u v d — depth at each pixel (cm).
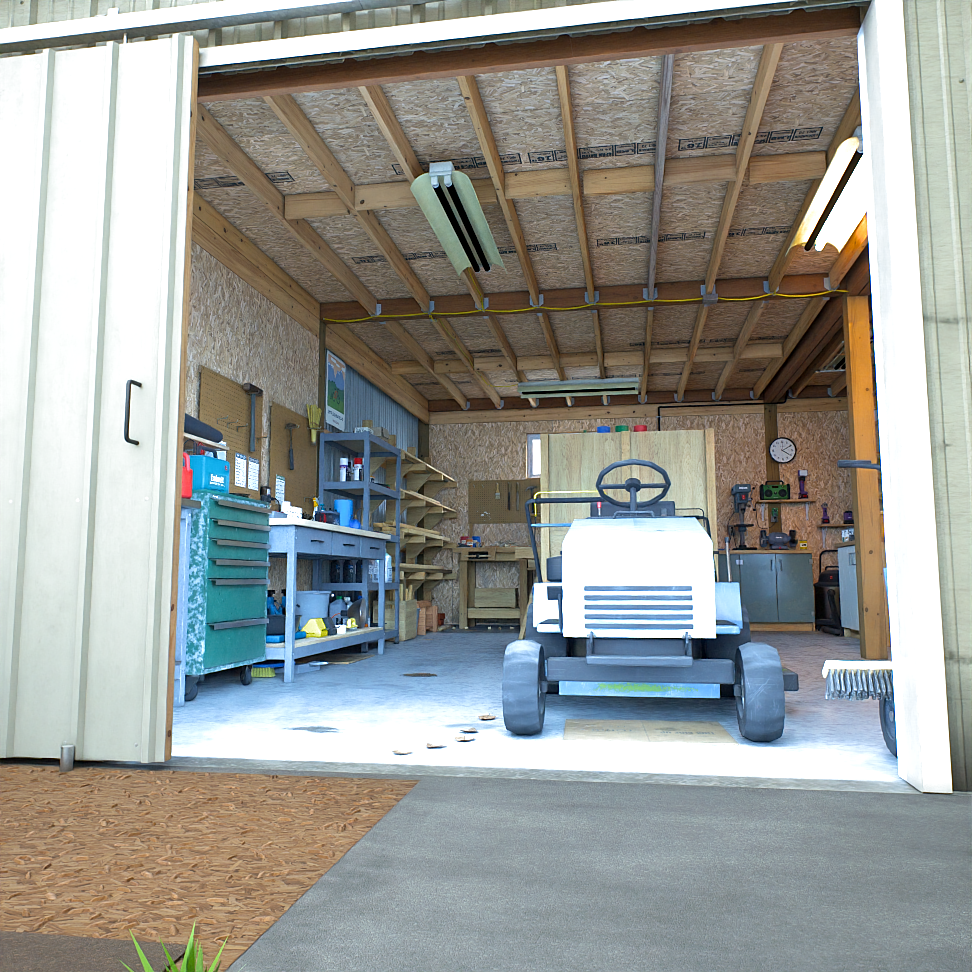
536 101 384.9
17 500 255.4
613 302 623.9
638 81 369.6
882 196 234.1
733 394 963.0
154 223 260.1
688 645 269.7
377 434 708.2
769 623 883.6
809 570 875.7
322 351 666.3
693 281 615.6
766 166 433.0
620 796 210.6
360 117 397.9
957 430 222.4
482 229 477.7
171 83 262.7
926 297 227.5
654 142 421.2
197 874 155.2
